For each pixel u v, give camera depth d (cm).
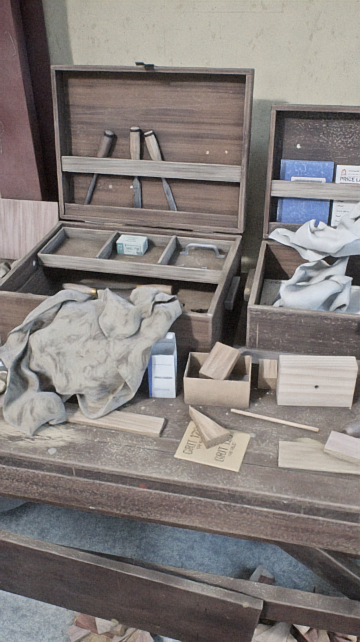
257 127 189.4
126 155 181.2
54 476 130.5
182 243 180.0
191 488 122.6
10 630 181.7
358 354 149.6
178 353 148.4
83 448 129.3
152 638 174.4
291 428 132.8
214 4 173.0
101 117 178.5
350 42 170.4
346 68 174.4
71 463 126.2
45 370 138.3
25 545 136.0
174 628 140.9
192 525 129.1
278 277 183.9
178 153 177.1
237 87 166.0
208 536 208.1
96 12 181.4
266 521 122.9
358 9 165.5
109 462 125.8
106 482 128.0
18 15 183.8
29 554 137.5
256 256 214.4
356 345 148.3
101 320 137.8
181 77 168.5
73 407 138.7
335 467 122.2
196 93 169.2
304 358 135.1
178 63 184.2
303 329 148.9
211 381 135.7
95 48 187.3
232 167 170.3
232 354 139.8
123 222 184.3
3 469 133.3
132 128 174.5
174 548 204.4
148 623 142.3
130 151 178.3
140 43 183.5
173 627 140.8
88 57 189.3
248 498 120.4
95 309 142.0
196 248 179.8
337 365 132.6
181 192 181.5
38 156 206.9
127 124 177.4
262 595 131.8
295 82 179.6
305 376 134.0
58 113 176.4
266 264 182.3
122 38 183.9
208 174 172.8
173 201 182.2
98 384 134.2
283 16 170.6
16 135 186.7
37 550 135.8
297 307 150.1
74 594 142.7
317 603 129.9
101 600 141.4
